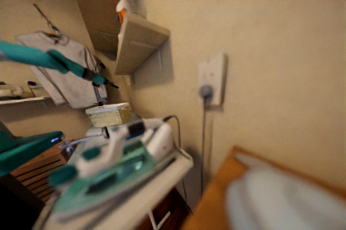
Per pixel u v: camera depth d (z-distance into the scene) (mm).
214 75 211
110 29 752
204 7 210
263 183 96
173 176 217
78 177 158
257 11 149
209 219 117
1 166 319
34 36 688
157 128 249
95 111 521
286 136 164
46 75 764
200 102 268
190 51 275
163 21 330
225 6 179
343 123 118
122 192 184
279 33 138
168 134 232
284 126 162
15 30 722
